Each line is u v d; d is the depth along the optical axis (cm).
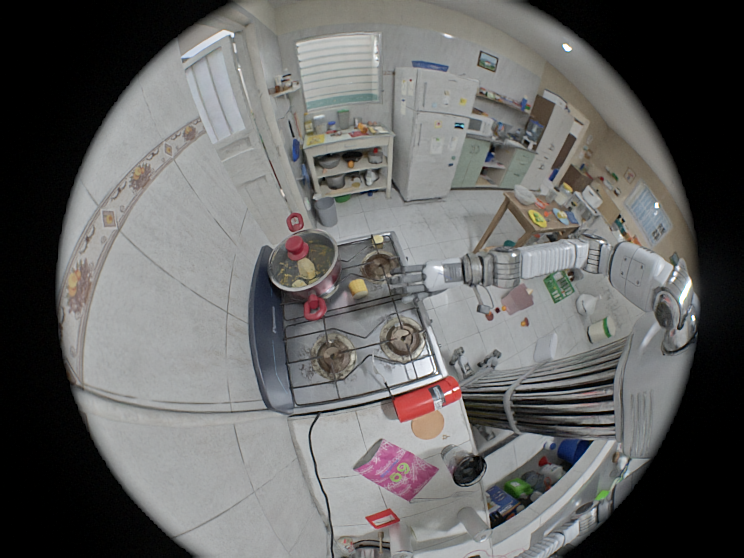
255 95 55.2
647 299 8.9
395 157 192.3
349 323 53.1
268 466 26.0
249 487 17.0
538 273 28.7
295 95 110.1
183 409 14.2
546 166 196.7
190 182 22.3
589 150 168.3
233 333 34.7
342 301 56.1
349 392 44.7
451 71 104.9
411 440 42.4
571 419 26.0
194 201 24.6
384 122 164.1
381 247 64.5
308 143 139.0
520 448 89.9
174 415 11.1
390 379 46.3
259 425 31.3
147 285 13.4
